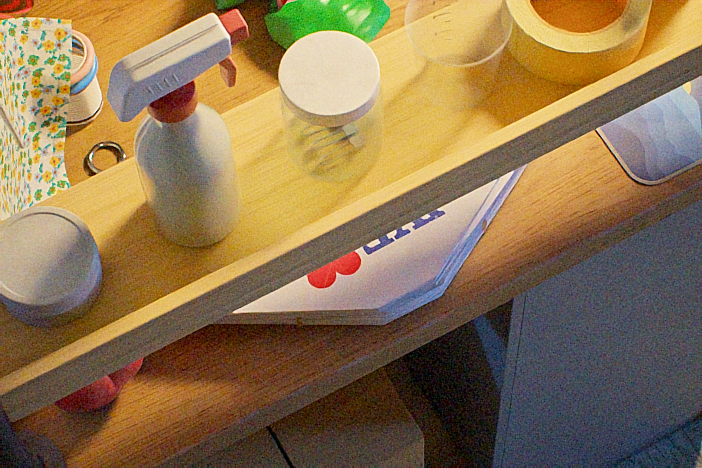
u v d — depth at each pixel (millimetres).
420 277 1526
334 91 1279
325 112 1271
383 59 1407
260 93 1660
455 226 1546
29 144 1585
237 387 1535
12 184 1533
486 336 1831
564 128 1362
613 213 1597
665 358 2099
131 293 1326
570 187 1609
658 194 1604
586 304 1788
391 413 1940
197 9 1702
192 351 1551
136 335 1285
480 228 1576
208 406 1529
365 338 1552
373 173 1364
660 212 1614
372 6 1646
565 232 1590
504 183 1572
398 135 1377
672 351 2090
